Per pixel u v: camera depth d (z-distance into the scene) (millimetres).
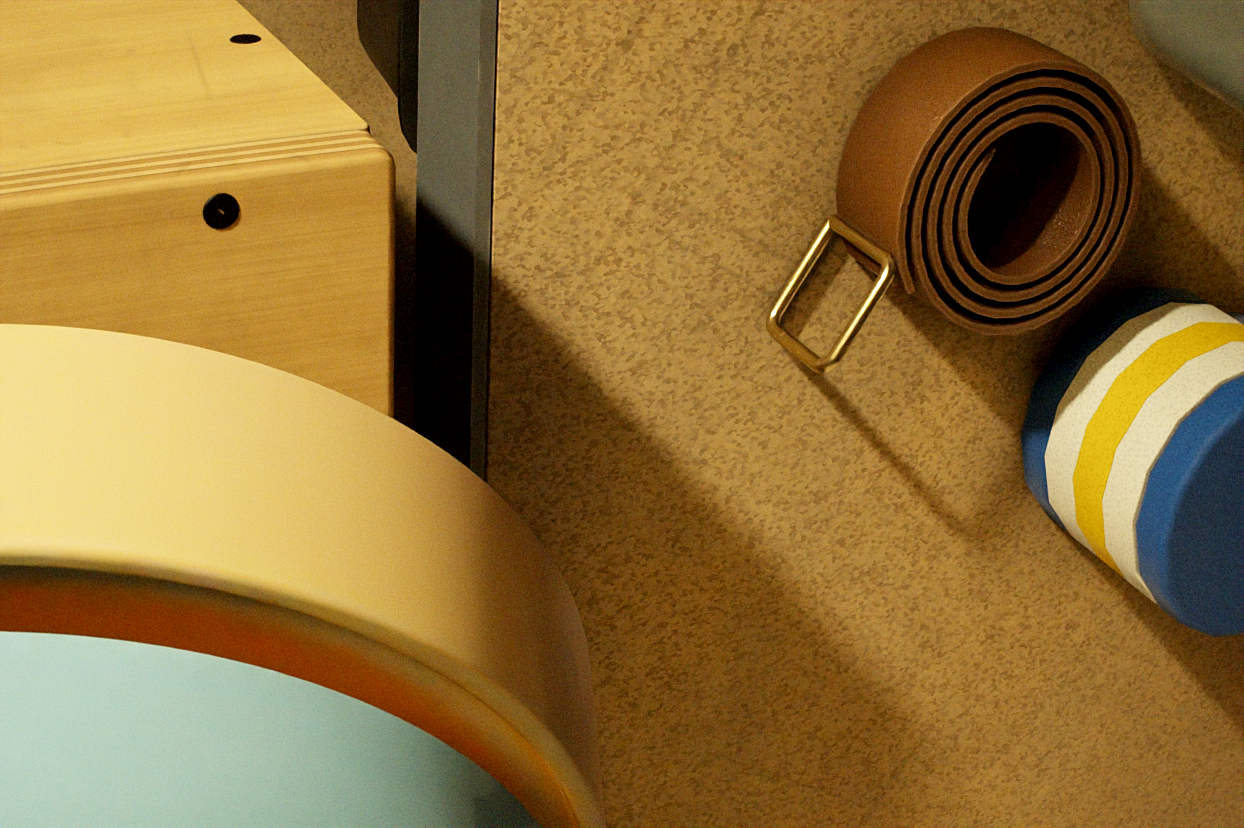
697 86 609
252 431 115
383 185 470
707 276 637
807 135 632
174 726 104
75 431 110
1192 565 660
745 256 640
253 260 464
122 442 110
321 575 112
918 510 711
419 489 121
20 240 439
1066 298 655
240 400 116
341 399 121
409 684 119
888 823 767
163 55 523
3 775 99
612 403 642
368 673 118
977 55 618
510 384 624
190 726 105
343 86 976
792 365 664
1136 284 711
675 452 659
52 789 99
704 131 616
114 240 448
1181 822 842
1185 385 661
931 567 724
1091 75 622
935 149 610
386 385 491
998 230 666
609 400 641
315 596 111
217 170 454
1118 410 674
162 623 112
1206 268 723
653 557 672
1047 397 700
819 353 666
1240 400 645
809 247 646
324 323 478
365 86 980
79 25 545
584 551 660
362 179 467
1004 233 664
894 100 622
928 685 746
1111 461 672
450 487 124
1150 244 707
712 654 698
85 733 102
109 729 102
